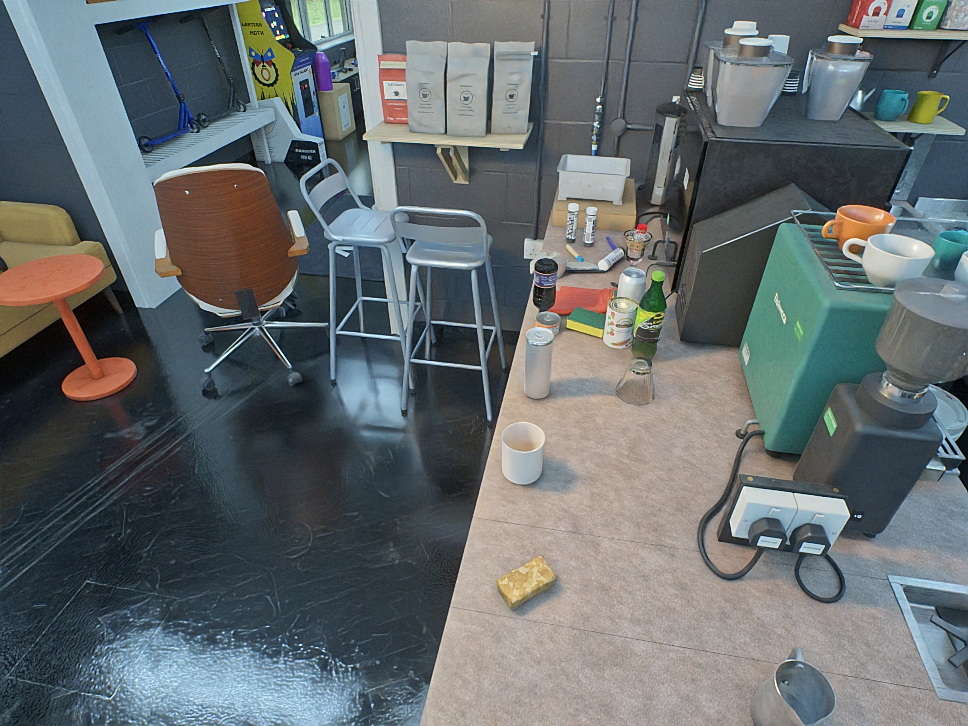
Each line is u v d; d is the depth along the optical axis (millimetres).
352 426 2489
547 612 855
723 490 1048
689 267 1407
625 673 784
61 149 2789
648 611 857
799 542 842
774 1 1948
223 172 2030
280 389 2692
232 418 2527
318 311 3262
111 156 2877
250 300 2444
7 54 2550
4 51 2544
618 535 967
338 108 5952
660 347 1419
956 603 899
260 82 5219
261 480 2237
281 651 1698
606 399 1256
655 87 2168
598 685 772
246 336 2780
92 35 2696
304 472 2272
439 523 2075
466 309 2922
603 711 745
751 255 1266
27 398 2630
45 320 2726
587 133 2310
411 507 2133
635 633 830
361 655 1690
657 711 746
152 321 3167
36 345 2974
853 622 845
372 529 2053
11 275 2401
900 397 825
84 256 2549
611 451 1127
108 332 3076
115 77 3854
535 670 787
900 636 828
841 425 883
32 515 2095
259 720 1547
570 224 1867
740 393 1275
